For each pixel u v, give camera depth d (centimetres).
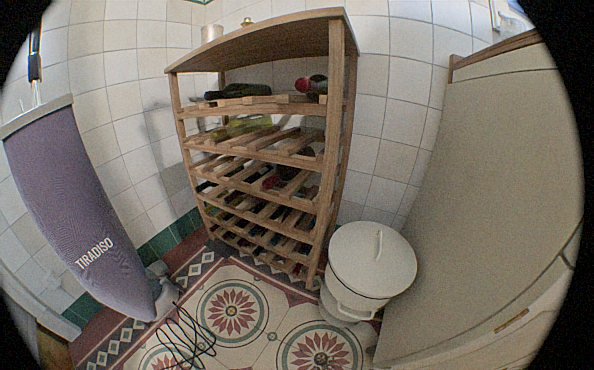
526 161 6.6
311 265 55.3
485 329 6.5
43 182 10.2
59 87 16.0
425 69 32.4
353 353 39.6
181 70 46.6
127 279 28.8
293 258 58.7
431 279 26.1
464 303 12.9
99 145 38.8
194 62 41.0
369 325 48.1
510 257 7.5
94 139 36.2
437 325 16.4
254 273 73.0
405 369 19.6
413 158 48.7
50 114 9.3
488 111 13.9
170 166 72.9
